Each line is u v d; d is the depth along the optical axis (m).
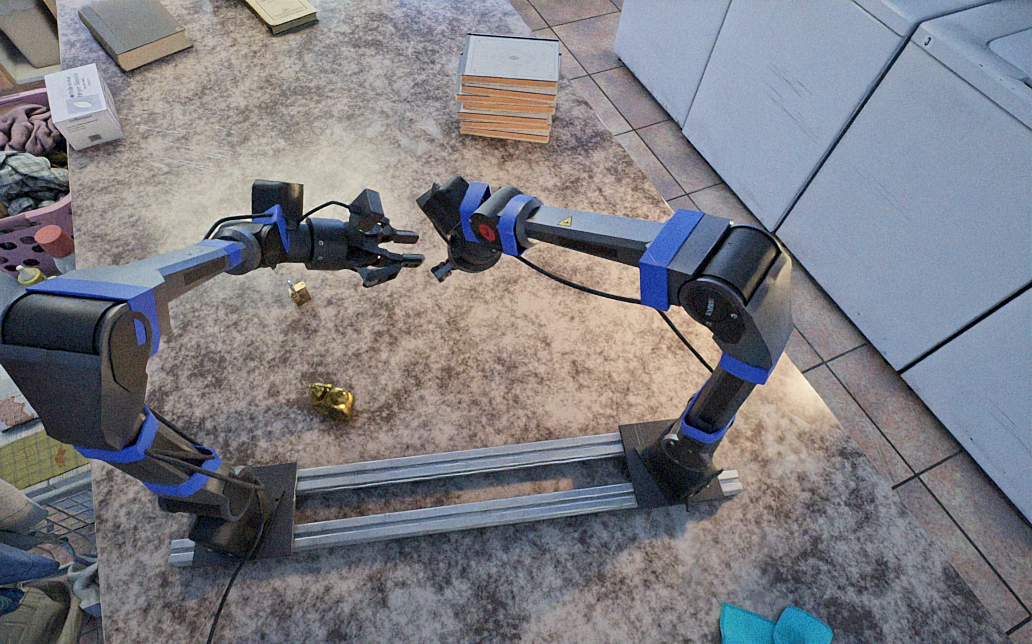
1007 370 1.588
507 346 0.944
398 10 1.447
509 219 0.603
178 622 0.716
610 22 3.035
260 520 0.702
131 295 0.431
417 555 0.768
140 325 0.440
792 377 0.933
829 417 0.898
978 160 1.475
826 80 1.784
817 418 0.896
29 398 0.425
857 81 1.691
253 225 0.665
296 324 0.951
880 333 1.937
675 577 0.766
